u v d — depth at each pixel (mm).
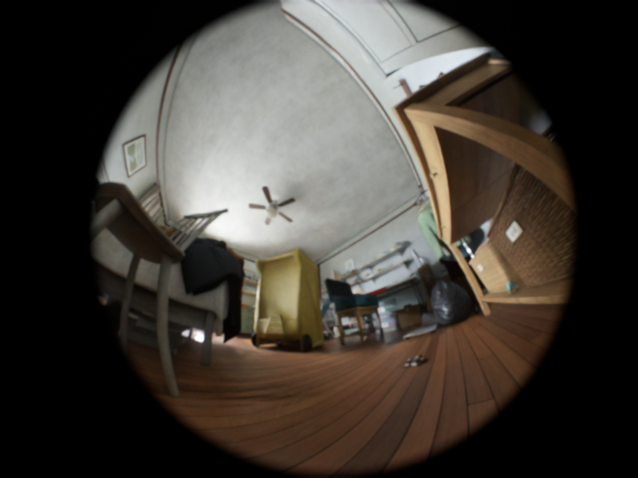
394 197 2877
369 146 1939
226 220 2724
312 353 987
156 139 744
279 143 1726
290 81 1044
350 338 1918
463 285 1463
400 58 149
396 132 1579
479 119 106
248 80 886
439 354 352
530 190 88
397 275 2505
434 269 2008
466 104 166
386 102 1105
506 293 260
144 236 152
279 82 1025
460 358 238
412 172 2371
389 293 2320
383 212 3231
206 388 153
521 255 166
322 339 1459
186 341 520
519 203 130
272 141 1677
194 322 408
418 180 2416
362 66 745
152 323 225
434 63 269
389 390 233
